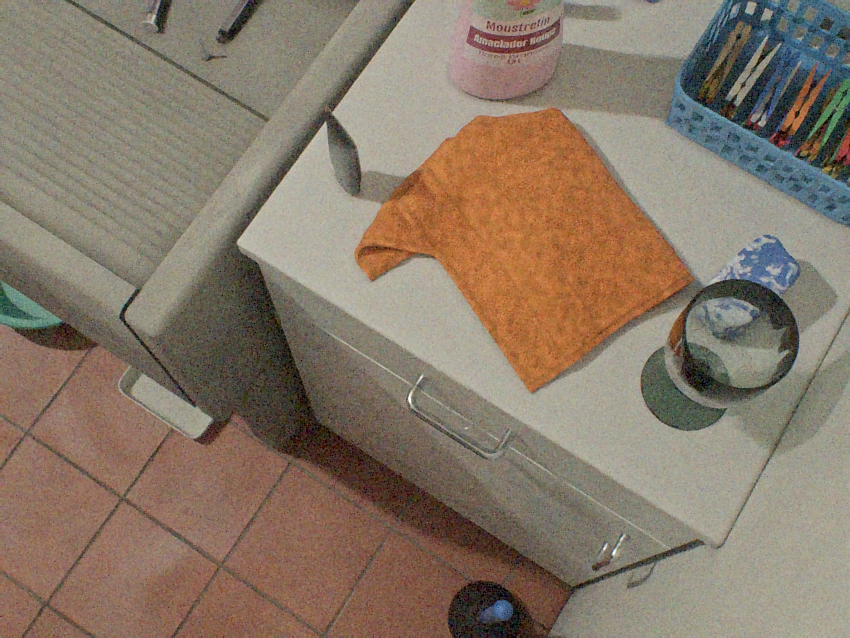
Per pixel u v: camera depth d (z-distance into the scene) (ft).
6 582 5.569
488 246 3.106
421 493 5.731
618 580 4.349
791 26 3.319
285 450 5.791
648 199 3.235
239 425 5.830
